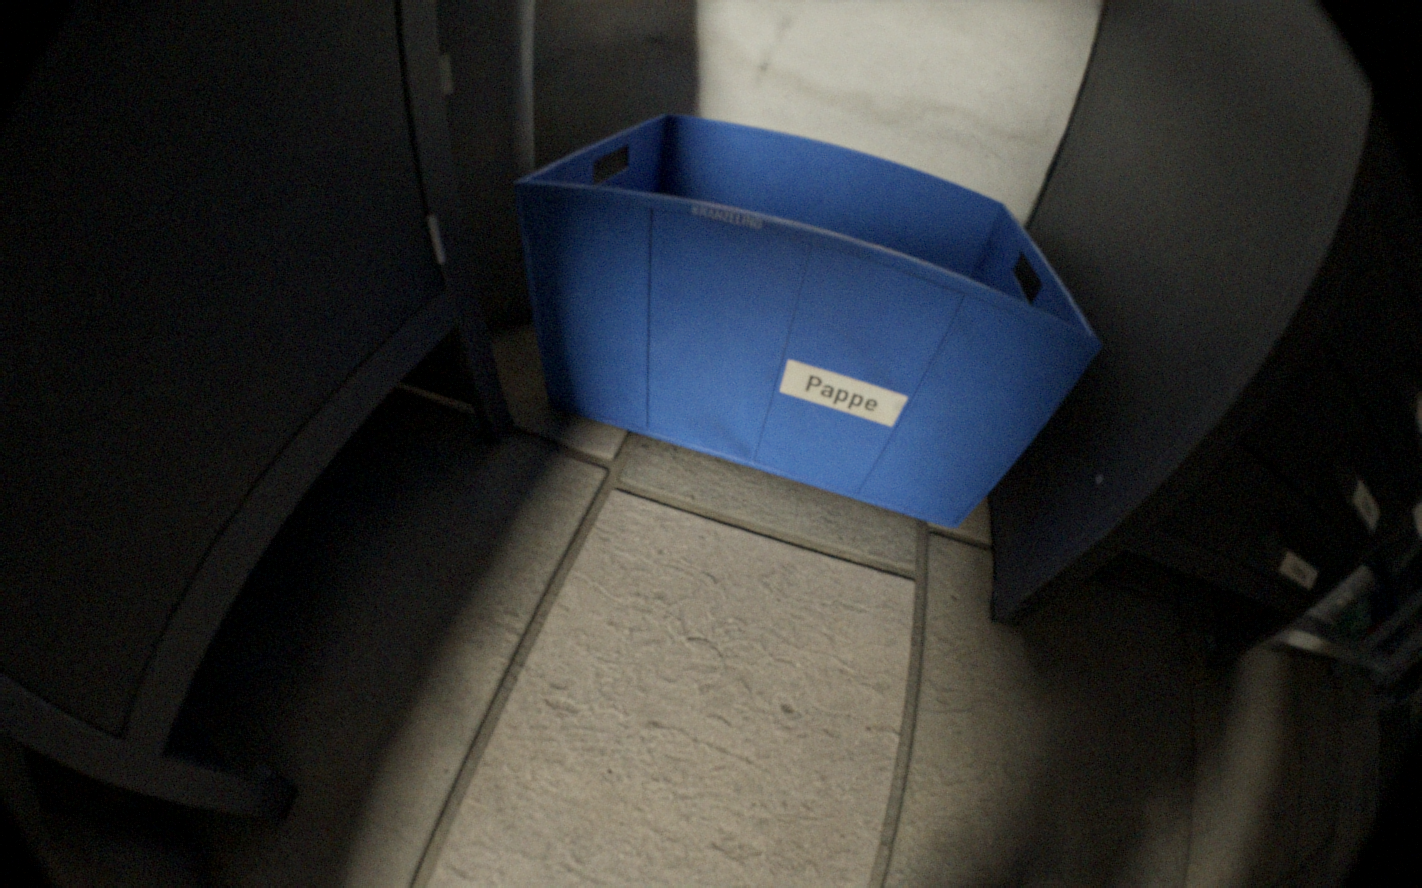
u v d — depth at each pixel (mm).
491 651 393
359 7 148
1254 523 212
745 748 361
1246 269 147
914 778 342
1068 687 392
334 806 266
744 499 529
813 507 530
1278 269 114
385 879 237
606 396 538
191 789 141
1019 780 331
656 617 433
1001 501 507
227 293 168
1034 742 356
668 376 485
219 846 184
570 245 396
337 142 199
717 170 638
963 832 304
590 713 370
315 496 469
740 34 515
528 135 478
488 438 539
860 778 345
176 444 155
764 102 595
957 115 502
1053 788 320
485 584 435
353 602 398
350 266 258
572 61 600
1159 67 187
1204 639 415
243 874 178
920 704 390
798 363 421
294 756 283
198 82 83
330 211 221
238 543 214
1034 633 437
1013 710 380
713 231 349
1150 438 262
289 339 227
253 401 210
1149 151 244
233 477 204
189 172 109
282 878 197
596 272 411
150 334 122
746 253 355
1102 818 285
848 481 517
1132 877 222
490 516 484
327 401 277
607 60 589
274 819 234
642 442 569
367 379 312
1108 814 286
